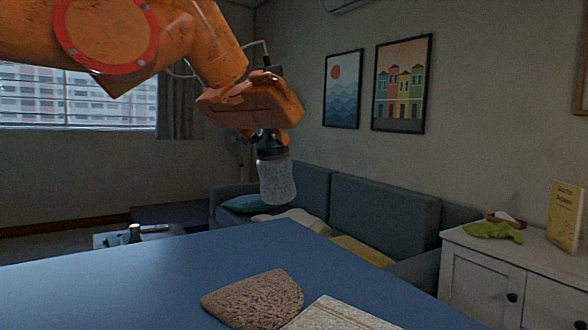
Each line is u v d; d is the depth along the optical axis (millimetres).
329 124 2754
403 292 876
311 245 1169
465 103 1754
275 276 879
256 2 3748
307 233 1287
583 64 1311
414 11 2016
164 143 3530
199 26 403
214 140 3851
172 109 3381
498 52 1606
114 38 271
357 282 919
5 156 2794
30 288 818
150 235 1946
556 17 1402
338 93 2643
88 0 260
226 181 3999
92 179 3182
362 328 712
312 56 2958
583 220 1342
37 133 2900
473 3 1704
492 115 1637
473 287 1263
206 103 517
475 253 1246
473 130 1721
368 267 1015
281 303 750
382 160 2271
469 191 1748
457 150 1800
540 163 1466
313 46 2941
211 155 3851
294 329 699
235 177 4063
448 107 1839
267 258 1047
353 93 2491
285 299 766
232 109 515
